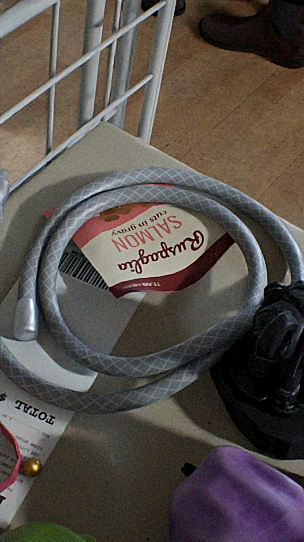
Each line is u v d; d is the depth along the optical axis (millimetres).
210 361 447
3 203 542
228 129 1799
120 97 626
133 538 413
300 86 1907
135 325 497
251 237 509
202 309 507
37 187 567
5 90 1857
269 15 1874
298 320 396
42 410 458
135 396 444
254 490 359
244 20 1946
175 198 532
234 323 444
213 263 521
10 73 1897
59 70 1909
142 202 543
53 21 496
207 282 520
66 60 1934
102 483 432
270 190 1685
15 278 516
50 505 423
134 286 496
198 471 379
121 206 542
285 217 1639
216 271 526
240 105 1853
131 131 1782
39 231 522
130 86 1880
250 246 503
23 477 432
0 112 1808
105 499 426
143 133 702
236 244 541
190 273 520
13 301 504
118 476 435
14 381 461
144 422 456
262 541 344
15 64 1919
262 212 545
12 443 436
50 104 557
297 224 1629
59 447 444
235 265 530
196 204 529
